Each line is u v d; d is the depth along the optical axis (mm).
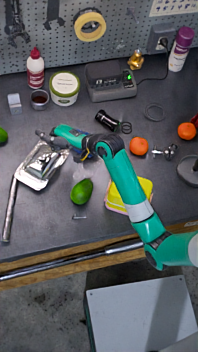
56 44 1807
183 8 1810
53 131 1587
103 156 1471
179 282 2223
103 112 1819
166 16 1827
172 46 2005
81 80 1932
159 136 1854
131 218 1521
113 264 2354
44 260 2308
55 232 1639
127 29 1836
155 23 1847
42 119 1832
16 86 1886
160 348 2084
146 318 2135
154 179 1770
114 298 2158
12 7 1528
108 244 2378
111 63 1816
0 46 1738
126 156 1480
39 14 1648
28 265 2289
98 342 2068
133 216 1511
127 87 1881
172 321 2141
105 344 2067
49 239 1626
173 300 2183
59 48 1831
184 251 1280
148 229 1499
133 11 1751
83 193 1643
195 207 1737
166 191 1753
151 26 1854
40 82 1859
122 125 1858
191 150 1842
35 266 2254
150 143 1836
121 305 2148
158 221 1516
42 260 2307
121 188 1490
